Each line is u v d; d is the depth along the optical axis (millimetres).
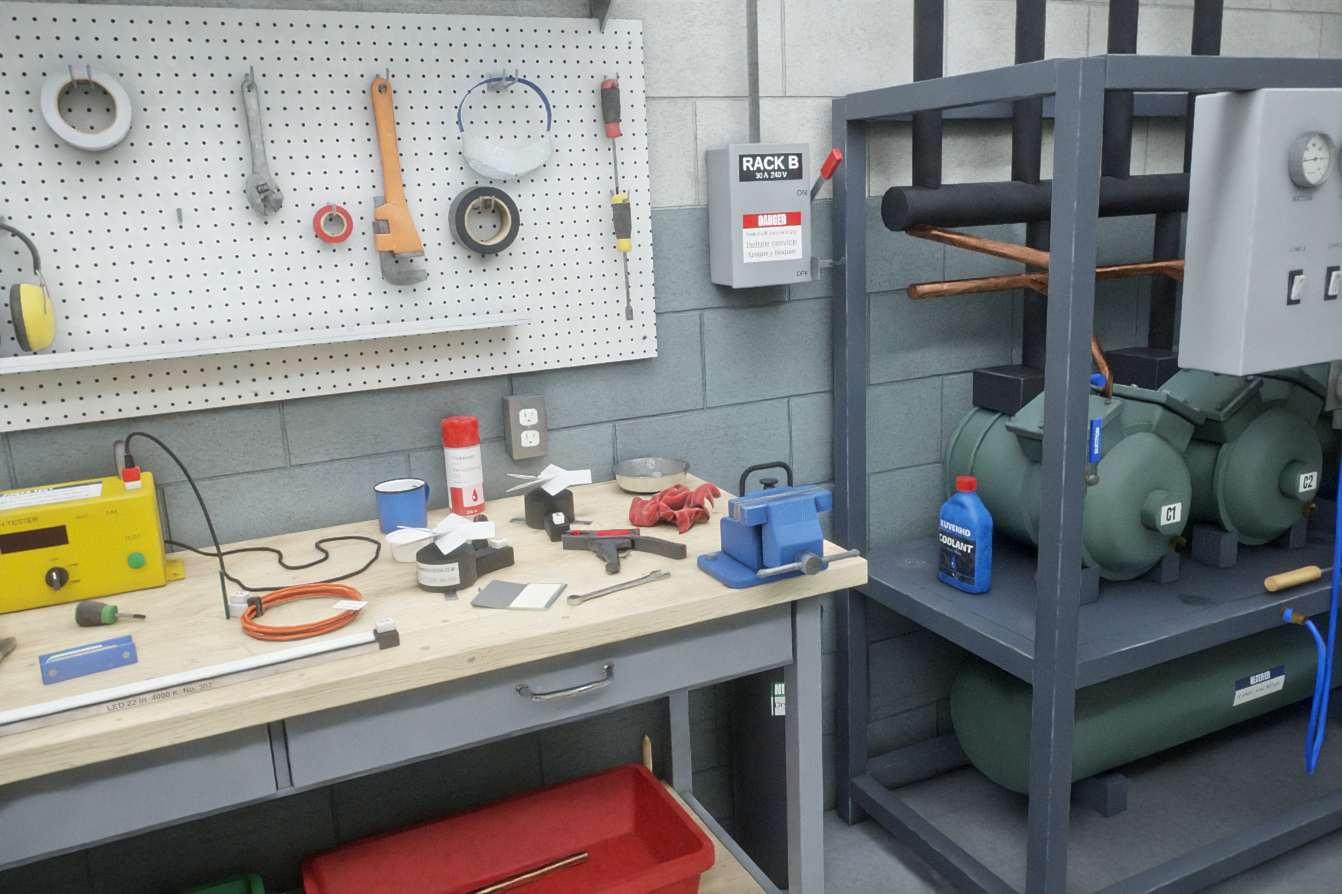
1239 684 2325
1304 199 1812
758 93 2029
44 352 1627
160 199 1656
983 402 2285
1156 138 2572
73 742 1166
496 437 1992
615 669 1508
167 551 1781
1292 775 2592
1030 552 2339
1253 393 2123
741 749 2206
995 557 2318
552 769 2181
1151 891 2014
